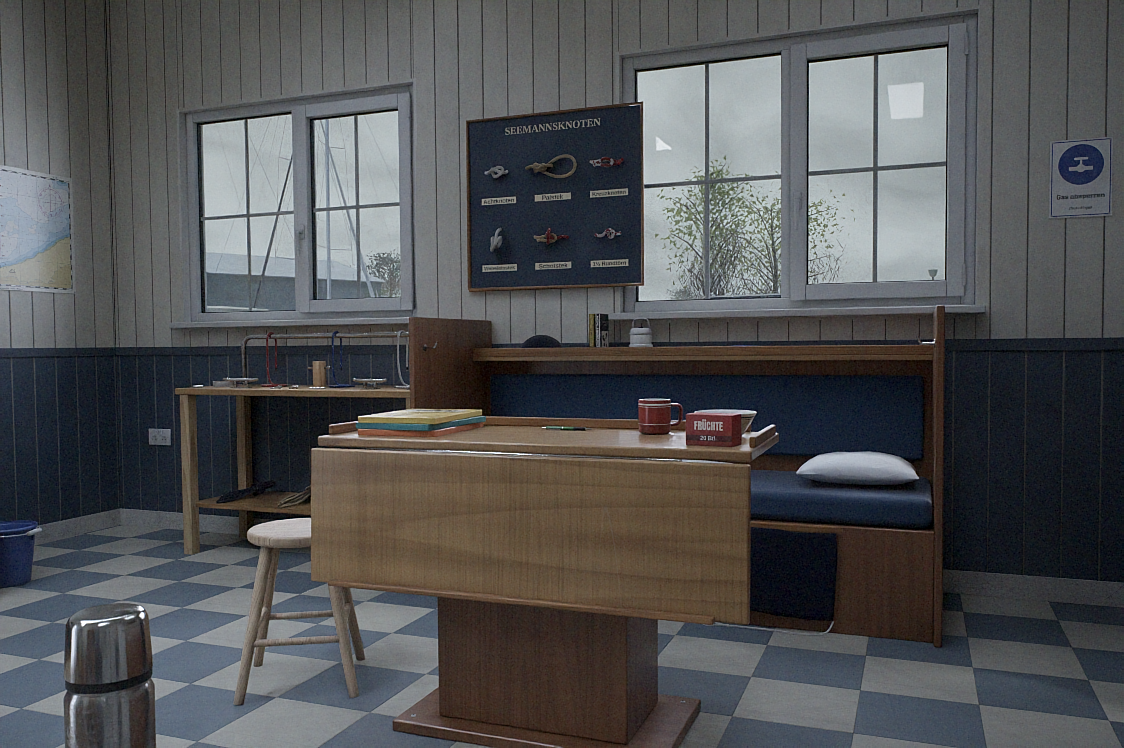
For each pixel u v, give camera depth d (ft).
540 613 7.270
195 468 14.183
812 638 9.870
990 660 9.141
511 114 13.498
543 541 6.856
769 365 12.066
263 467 15.405
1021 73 11.067
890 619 9.812
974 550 11.481
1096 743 7.242
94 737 2.742
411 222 14.290
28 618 10.867
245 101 15.215
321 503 7.572
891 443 11.466
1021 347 11.172
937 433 9.442
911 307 11.382
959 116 11.400
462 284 13.909
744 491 6.312
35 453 14.991
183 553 14.226
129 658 2.787
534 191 13.347
